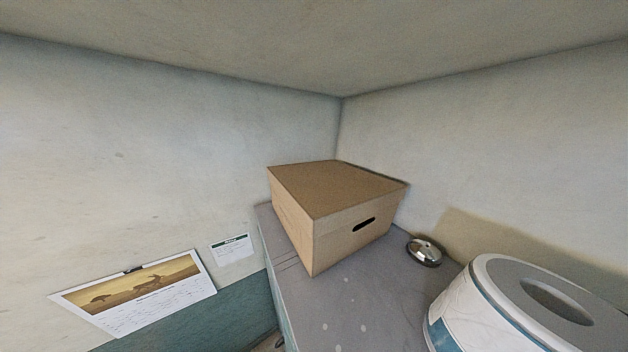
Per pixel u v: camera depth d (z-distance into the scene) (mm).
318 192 322
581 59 200
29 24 204
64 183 322
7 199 293
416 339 230
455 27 171
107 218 383
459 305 178
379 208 342
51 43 252
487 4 139
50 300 390
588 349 108
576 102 209
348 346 220
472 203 327
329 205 271
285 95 491
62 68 267
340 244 320
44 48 251
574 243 232
